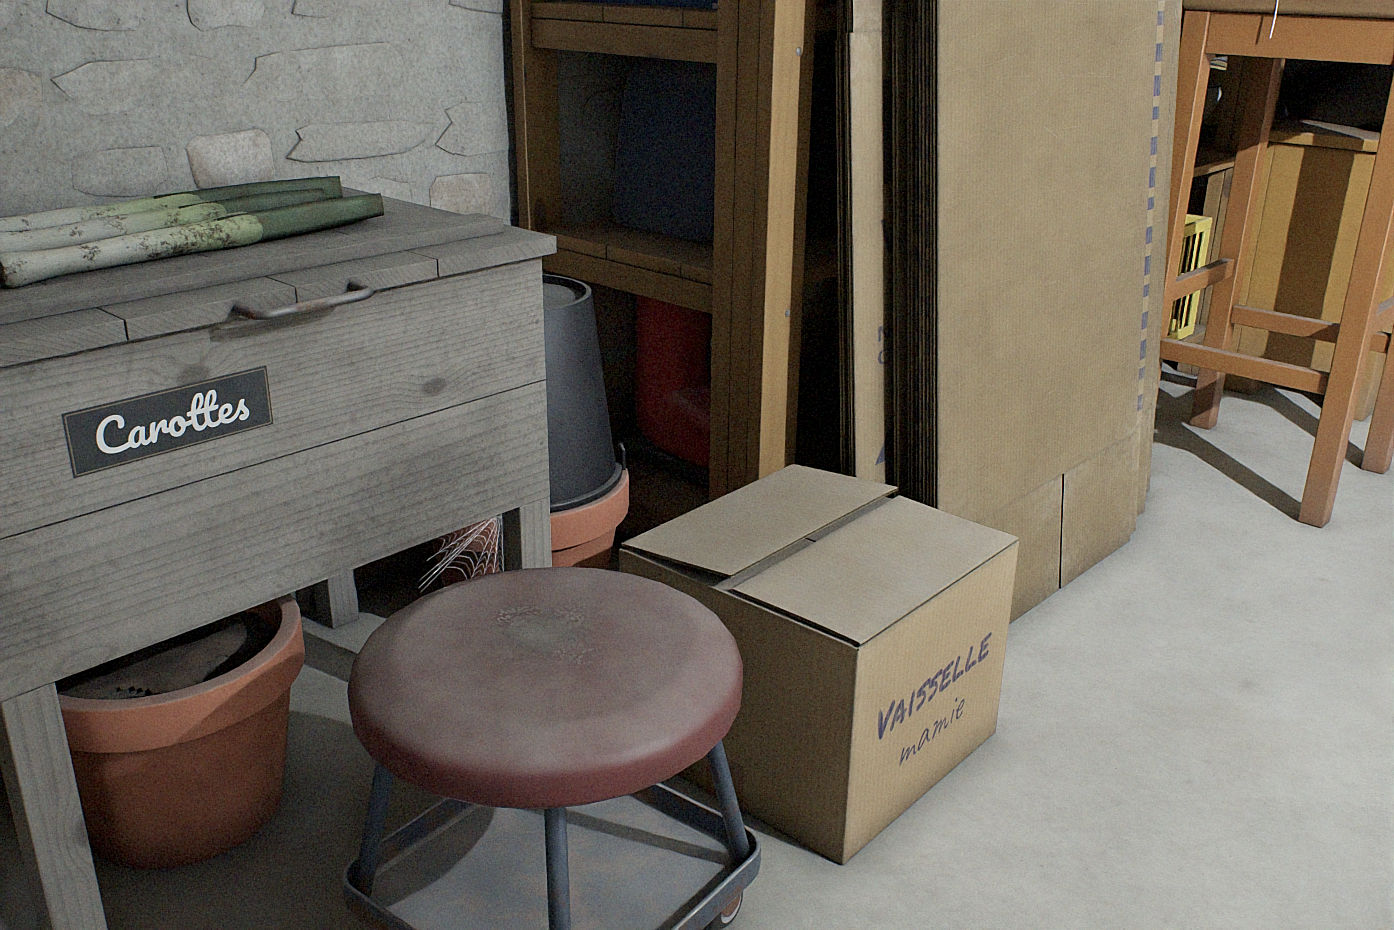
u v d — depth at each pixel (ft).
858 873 3.925
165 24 4.333
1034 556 5.439
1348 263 7.597
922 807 4.231
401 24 4.999
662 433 5.907
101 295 3.021
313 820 4.133
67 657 3.101
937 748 4.266
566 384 4.726
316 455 3.471
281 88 4.697
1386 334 6.817
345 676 4.949
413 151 5.203
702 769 4.278
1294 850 4.046
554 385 4.696
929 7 4.265
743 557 4.064
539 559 4.224
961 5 4.317
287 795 4.253
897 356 4.767
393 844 3.601
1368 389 7.712
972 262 4.661
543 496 4.158
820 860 3.979
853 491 4.583
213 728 3.675
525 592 3.457
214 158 4.579
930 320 4.596
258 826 4.062
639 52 4.910
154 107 4.382
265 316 3.065
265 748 3.954
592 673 3.074
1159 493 6.718
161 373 3.081
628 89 5.483
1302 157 7.615
